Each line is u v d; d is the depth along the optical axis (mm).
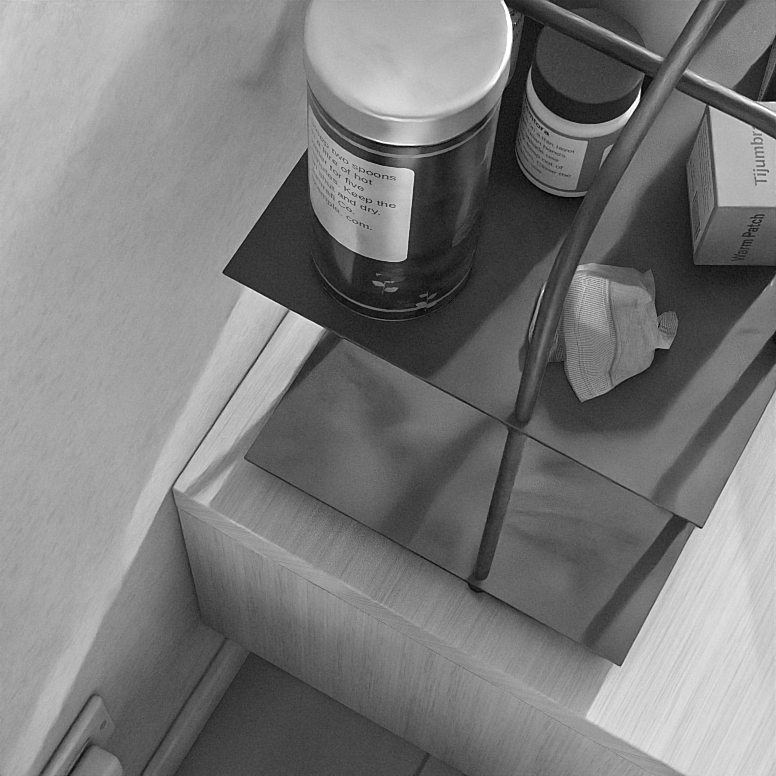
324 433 994
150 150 721
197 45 712
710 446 758
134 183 723
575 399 764
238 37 750
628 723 953
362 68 632
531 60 831
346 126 640
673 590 983
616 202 803
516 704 998
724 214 749
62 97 621
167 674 1230
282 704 1406
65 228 681
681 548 975
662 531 978
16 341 691
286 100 850
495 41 638
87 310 745
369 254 721
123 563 988
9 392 710
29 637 896
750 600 982
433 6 644
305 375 1008
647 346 752
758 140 757
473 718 1073
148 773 1312
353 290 756
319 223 732
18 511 789
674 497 748
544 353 696
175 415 939
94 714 1062
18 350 697
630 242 795
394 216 689
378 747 1395
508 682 970
